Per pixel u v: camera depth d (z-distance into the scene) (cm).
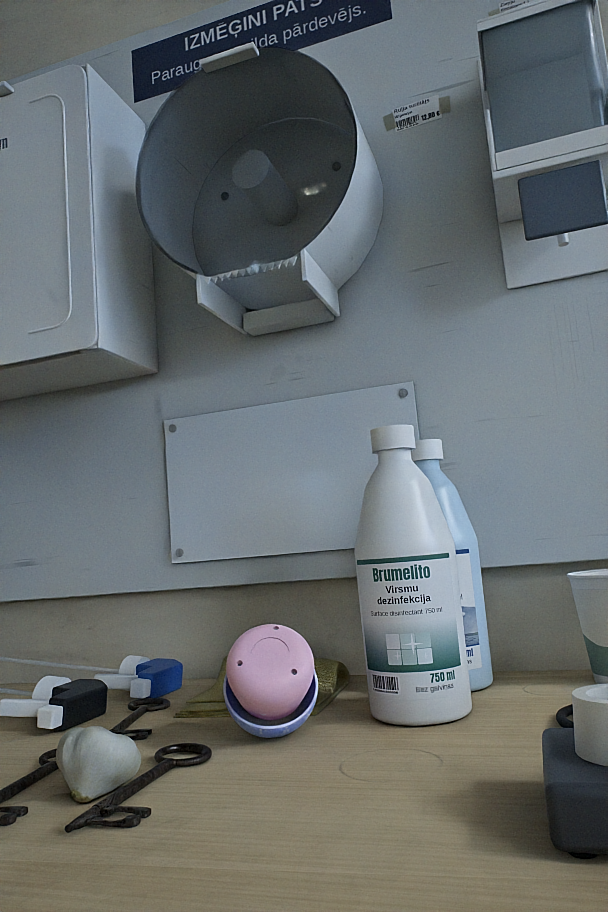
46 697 60.5
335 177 76.5
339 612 73.3
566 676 61.2
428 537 50.5
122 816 36.3
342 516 71.8
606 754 29.3
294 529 73.4
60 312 71.8
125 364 77.1
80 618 83.7
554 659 66.0
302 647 47.8
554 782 27.9
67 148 74.0
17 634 86.4
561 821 27.3
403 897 25.6
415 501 51.5
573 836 27.1
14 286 74.2
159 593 80.6
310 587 74.7
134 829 34.4
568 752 31.4
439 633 49.4
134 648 80.8
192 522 77.4
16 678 85.7
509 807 33.1
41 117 75.7
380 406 71.8
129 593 81.9
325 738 47.8
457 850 29.1
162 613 80.2
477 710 51.9
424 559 49.9
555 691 55.9
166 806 37.2
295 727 48.0
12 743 54.0
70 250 72.3
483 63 67.8
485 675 58.6
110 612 82.4
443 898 25.3
